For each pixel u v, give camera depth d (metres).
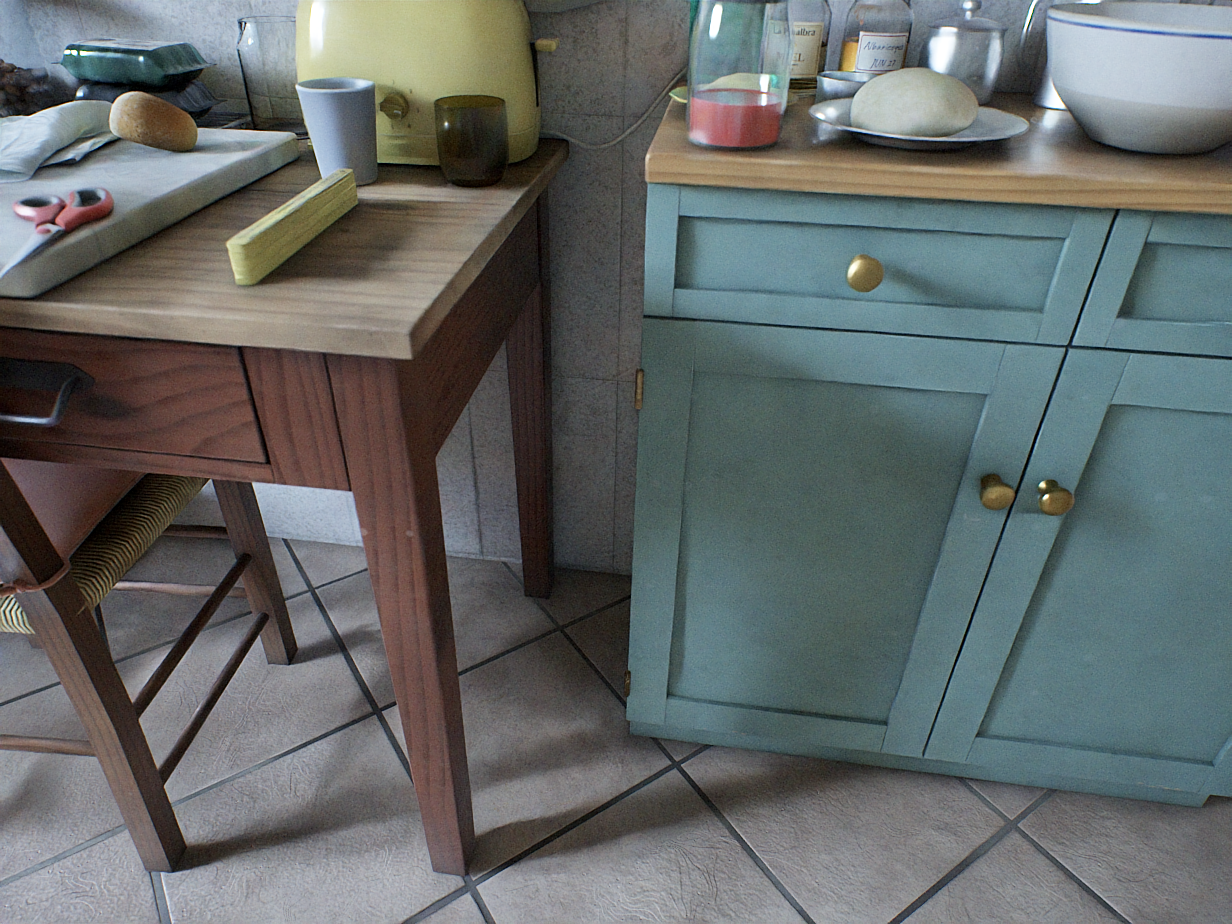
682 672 1.111
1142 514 0.879
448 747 0.913
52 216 0.677
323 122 0.863
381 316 0.618
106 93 1.048
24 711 1.266
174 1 1.106
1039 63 1.004
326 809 1.136
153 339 0.666
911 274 0.774
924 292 0.781
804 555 0.973
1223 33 0.638
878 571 0.970
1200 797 1.147
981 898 1.048
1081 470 0.852
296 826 1.115
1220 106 0.678
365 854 1.083
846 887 1.057
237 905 1.025
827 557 0.970
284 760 1.201
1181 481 0.851
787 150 0.741
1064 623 0.974
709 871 1.071
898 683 1.065
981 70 0.909
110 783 0.973
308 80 0.889
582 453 1.414
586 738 1.241
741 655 1.078
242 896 1.034
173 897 1.032
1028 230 0.730
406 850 1.089
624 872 1.068
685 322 0.824
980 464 0.864
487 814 1.134
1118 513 0.882
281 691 1.307
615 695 1.313
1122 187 0.684
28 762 1.191
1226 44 0.643
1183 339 0.763
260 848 1.088
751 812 1.143
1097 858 1.095
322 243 0.751
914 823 1.133
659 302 0.816
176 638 1.400
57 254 0.649
